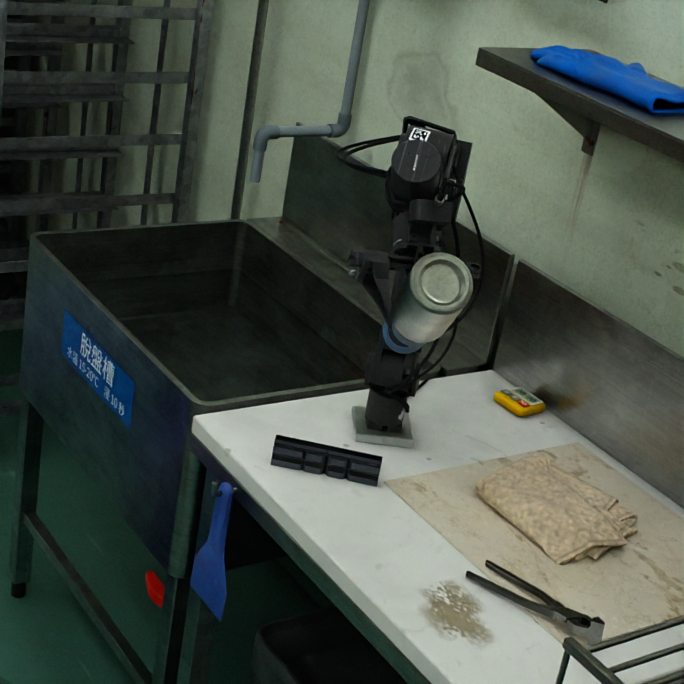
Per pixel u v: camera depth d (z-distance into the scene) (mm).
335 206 2788
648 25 2126
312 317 2721
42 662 2794
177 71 3416
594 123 2239
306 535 1855
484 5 2438
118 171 3760
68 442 2573
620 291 2237
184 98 3401
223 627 2997
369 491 1978
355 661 2354
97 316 2401
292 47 2970
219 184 3301
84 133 3824
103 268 2760
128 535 3254
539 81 1999
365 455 1988
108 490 2442
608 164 2228
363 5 2686
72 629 2905
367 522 1901
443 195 1625
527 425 2254
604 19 2202
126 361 2321
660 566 1921
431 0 2559
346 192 2750
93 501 3361
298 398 2231
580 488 2043
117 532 3258
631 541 1969
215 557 2037
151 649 2889
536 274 2309
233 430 2073
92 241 2718
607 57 2026
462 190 1662
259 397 2185
